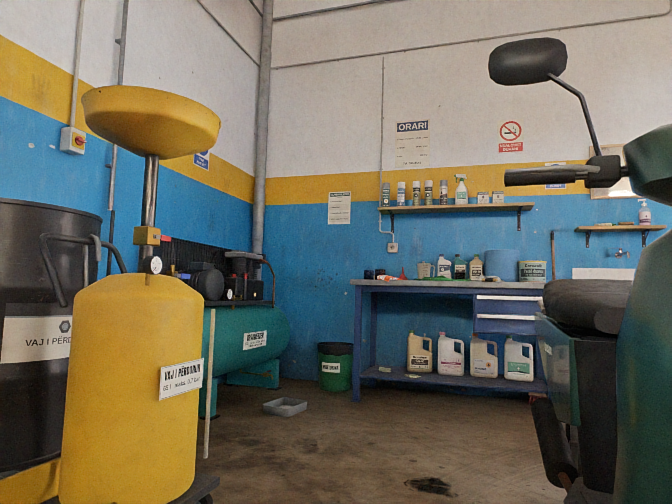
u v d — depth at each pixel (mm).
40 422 1488
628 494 613
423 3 3922
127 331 1218
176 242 3007
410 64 3905
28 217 1479
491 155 3627
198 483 1439
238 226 3935
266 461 1985
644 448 559
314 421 2636
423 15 3911
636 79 3361
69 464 1209
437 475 1885
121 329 1216
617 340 629
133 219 2721
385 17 4017
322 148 4082
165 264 2900
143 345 1230
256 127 4256
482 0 3767
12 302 1439
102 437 1188
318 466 1945
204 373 2611
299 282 4027
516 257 3298
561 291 1443
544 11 3607
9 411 1421
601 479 1106
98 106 1277
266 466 1928
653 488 573
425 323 3659
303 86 4201
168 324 1274
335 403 3091
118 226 2606
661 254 594
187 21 3229
